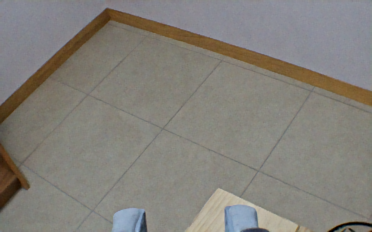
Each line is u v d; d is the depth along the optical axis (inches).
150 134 78.13
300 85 79.38
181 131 77.37
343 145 69.65
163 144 76.23
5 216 71.91
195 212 66.85
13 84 86.57
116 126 80.70
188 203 68.06
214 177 70.26
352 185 64.78
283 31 74.92
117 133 79.59
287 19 72.61
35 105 88.22
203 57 88.40
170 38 93.96
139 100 83.87
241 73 83.80
